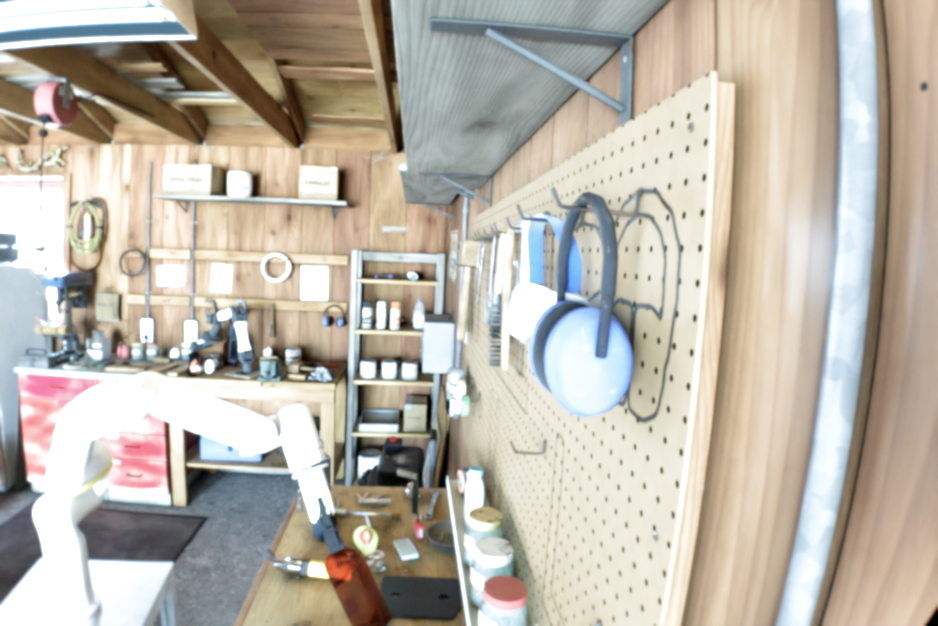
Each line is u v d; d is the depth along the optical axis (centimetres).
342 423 383.0
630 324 46.1
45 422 312.9
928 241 19.7
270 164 369.6
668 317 39.2
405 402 362.0
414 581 129.8
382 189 375.4
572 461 60.6
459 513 113.7
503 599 69.0
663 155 40.8
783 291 29.8
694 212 35.8
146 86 280.9
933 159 19.3
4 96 255.9
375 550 136.5
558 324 42.3
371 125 367.2
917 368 20.1
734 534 32.8
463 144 111.0
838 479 23.0
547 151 88.9
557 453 66.9
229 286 374.5
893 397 21.3
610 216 39.2
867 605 20.8
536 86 71.1
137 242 368.5
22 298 330.1
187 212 368.5
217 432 96.5
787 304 29.4
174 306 373.8
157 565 129.0
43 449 314.2
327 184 349.0
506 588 71.6
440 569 137.5
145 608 111.3
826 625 23.3
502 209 117.6
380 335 383.8
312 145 377.4
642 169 44.7
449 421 277.2
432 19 51.1
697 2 39.7
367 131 378.8
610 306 38.4
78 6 124.0
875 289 22.8
